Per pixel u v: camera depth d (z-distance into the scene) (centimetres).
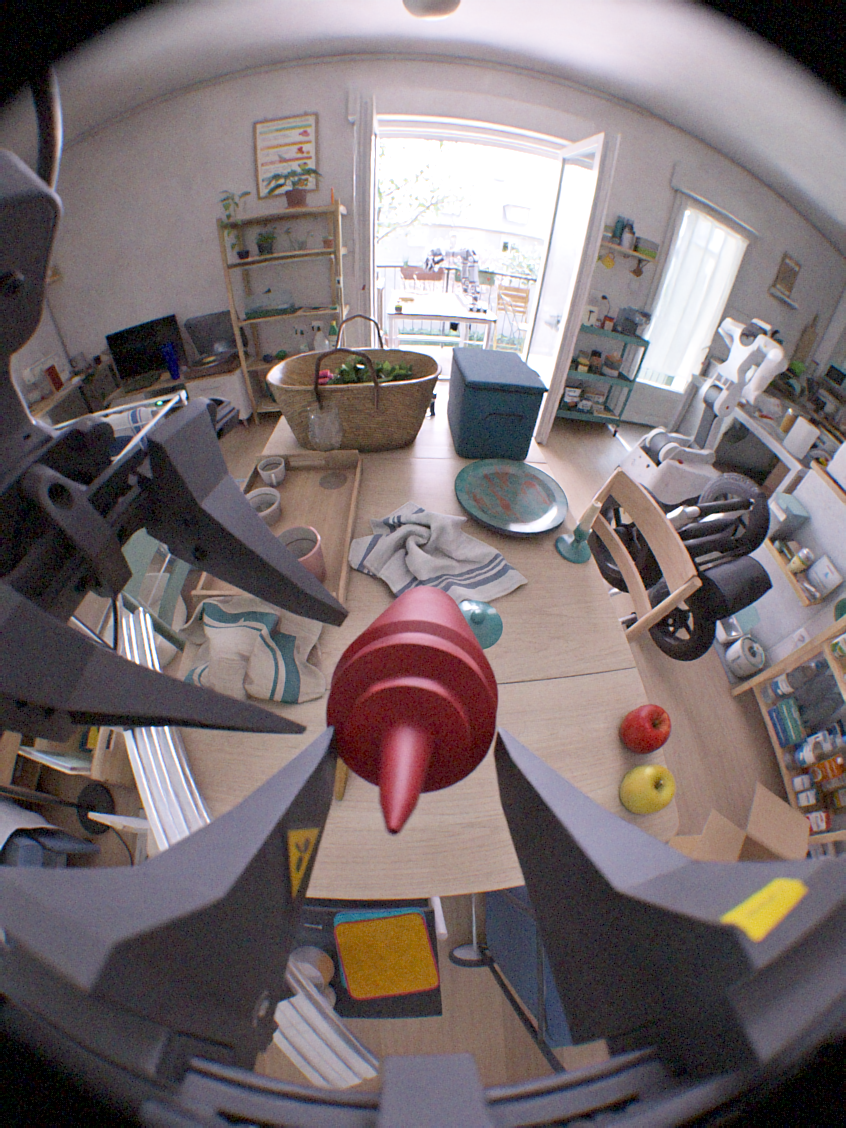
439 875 34.0
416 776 6.1
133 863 69.4
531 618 59.2
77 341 169.7
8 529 5.0
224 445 221.4
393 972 38.2
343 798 39.7
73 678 5.0
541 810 5.8
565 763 43.6
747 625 131.6
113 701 5.5
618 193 132.2
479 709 8.8
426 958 40.5
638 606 71.7
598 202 107.0
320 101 84.4
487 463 81.9
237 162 107.6
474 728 8.9
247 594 52.1
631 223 144.9
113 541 7.4
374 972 37.9
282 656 49.8
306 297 195.8
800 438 120.5
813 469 98.5
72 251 111.4
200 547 10.5
